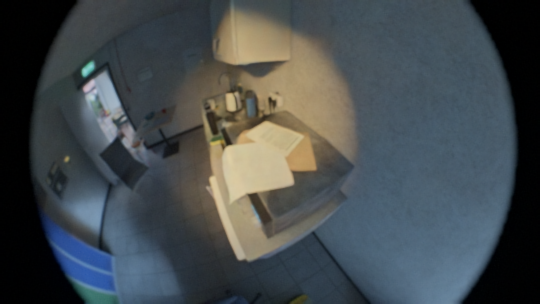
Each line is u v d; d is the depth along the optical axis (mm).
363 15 231
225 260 990
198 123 2636
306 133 575
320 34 423
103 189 1076
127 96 1387
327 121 617
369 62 315
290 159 464
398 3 109
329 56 447
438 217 174
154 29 1040
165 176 1733
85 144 718
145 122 1681
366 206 517
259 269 946
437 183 194
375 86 336
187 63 1689
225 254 1040
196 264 898
